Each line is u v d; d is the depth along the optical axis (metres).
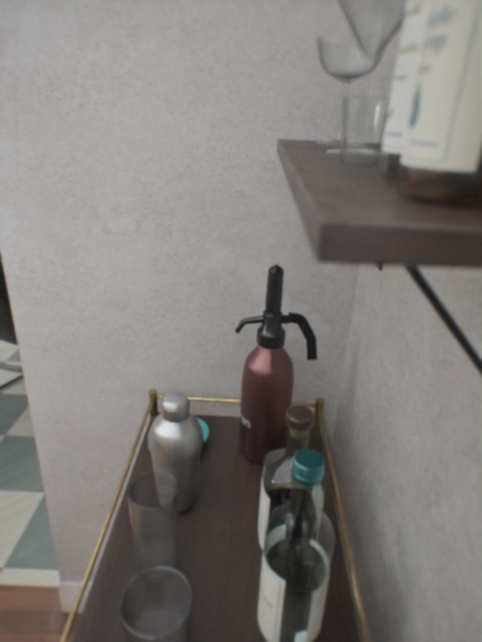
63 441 1.113
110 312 0.964
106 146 0.827
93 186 0.857
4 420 2.131
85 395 1.055
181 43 0.756
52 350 1.008
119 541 0.725
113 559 0.697
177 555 0.707
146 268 0.921
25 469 1.859
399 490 0.617
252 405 0.838
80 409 1.072
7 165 0.847
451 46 0.247
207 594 0.654
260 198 0.855
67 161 0.840
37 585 1.429
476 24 0.238
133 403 1.060
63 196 0.867
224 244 0.894
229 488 0.832
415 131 0.276
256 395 0.825
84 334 0.989
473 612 0.417
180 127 0.809
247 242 0.891
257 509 0.792
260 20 0.739
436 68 0.256
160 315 0.963
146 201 0.865
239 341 0.982
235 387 1.032
